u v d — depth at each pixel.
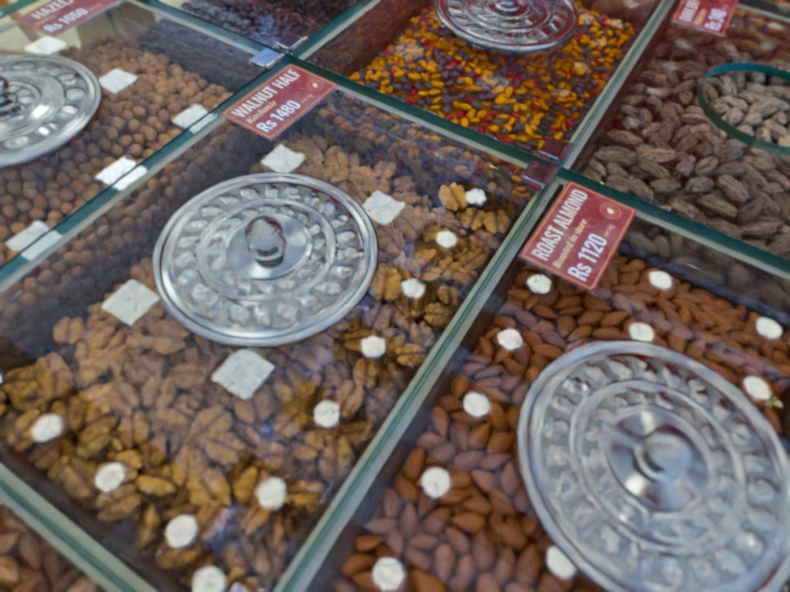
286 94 0.511
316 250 0.398
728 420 0.336
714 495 0.307
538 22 0.599
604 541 0.292
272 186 0.436
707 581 0.283
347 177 0.524
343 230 0.412
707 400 0.343
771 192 0.527
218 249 0.395
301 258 0.393
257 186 0.437
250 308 0.369
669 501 0.304
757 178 0.511
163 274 0.384
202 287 0.376
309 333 0.359
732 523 0.300
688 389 0.347
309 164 0.549
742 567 0.287
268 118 0.490
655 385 0.347
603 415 0.333
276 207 0.422
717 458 0.320
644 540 0.292
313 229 0.409
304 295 0.376
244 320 0.362
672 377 0.351
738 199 0.492
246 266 0.386
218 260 0.388
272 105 0.501
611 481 0.310
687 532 0.295
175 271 0.385
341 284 0.384
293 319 0.365
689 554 0.290
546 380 0.347
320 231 0.409
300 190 0.435
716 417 0.337
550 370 0.351
